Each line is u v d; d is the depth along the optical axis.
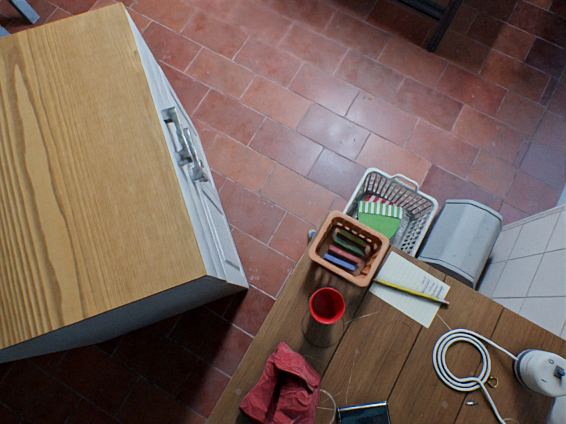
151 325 1.545
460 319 0.823
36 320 0.799
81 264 0.828
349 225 0.834
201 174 1.079
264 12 1.924
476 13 1.925
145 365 1.507
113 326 1.132
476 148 1.740
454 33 1.894
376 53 1.865
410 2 1.677
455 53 1.866
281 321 0.821
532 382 0.722
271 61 1.853
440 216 1.418
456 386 0.789
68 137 0.903
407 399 0.783
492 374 0.795
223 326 1.544
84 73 0.946
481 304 0.831
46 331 0.793
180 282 0.818
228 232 1.579
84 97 0.929
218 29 1.899
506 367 0.799
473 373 0.796
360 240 0.847
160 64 1.849
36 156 0.891
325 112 1.785
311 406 0.748
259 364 0.800
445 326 0.819
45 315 0.801
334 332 0.816
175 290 0.881
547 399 0.783
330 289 0.760
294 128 1.764
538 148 1.740
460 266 1.272
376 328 0.818
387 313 0.826
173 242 0.839
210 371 1.501
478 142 1.747
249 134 1.756
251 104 1.795
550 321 0.958
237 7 1.932
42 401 1.474
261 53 1.864
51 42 0.968
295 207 1.669
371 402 0.776
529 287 1.129
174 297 0.997
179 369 1.503
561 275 1.014
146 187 0.871
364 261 0.848
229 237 1.526
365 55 1.863
